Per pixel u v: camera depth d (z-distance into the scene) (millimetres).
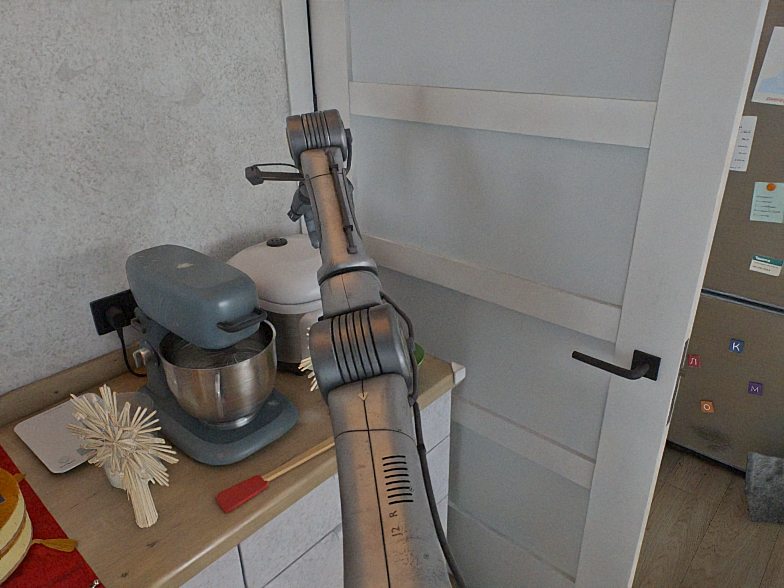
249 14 1331
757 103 1744
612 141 1048
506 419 1468
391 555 443
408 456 513
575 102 1071
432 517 505
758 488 1984
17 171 1068
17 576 833
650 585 1809
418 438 562
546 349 1318
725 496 2143
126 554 866
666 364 1116
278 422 1098
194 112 1296
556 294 1235
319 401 1214
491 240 1322
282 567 1061
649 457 1208
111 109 1162
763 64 1702
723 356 2059
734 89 893
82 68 1103
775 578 1825
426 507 485
